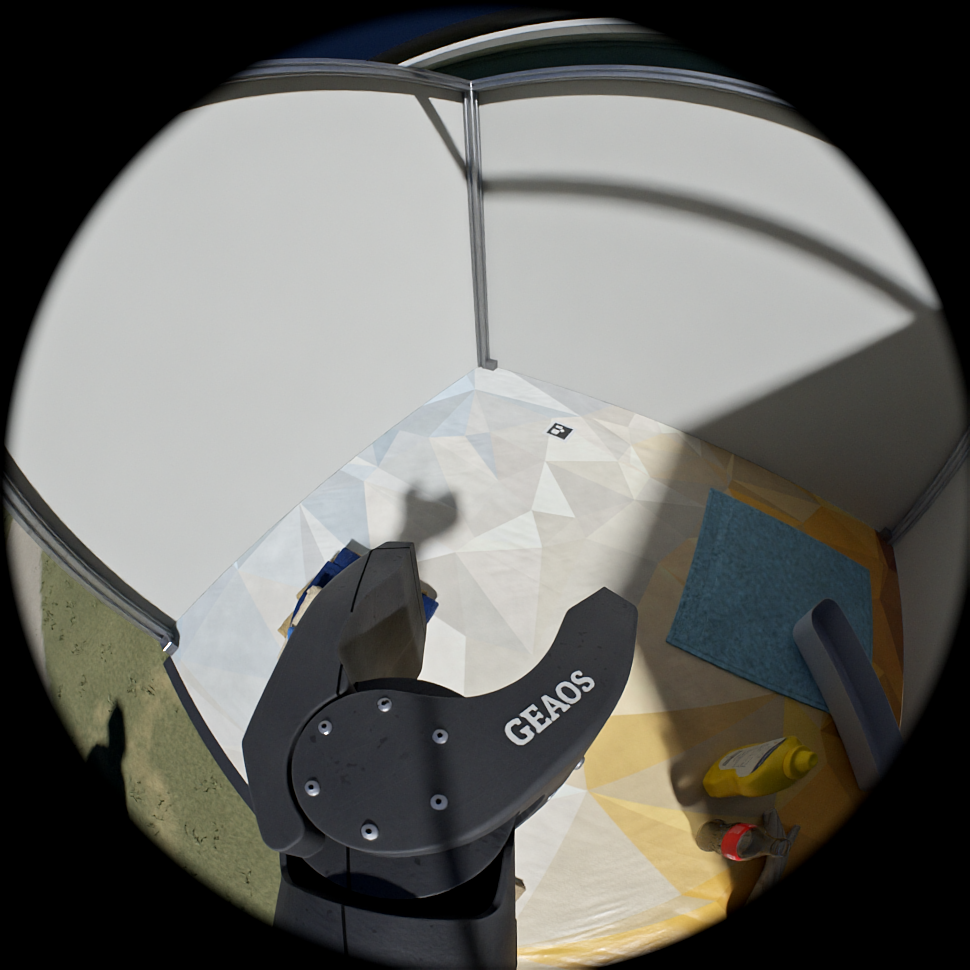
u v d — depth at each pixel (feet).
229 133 0.774
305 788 0.168
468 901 0.201
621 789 1.126
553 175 1.923
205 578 1.809
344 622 0.318
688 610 1.693
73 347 0.705
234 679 1.459
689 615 1.673
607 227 2.024
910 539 1.506
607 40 1.124
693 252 1.798
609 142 1.536
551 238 2.318
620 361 2.725
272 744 0.195
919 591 1.210
